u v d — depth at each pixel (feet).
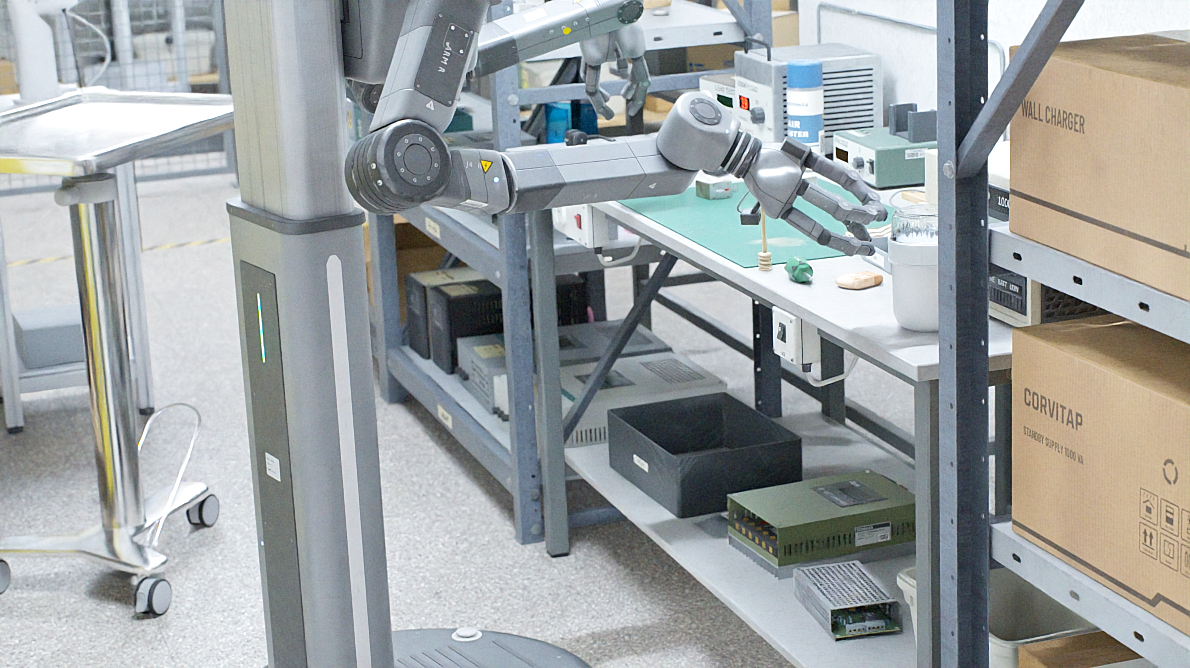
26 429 18.885
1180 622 8.139
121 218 18.682
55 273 24.574
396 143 9.059
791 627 12.120
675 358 16.933
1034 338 8.867
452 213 16.953
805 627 12.111
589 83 12.724
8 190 28.121
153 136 14.058
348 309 10.061
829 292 10.686
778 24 18.419
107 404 15.069
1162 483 8.129
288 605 10.583
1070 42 8.753
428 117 9.194
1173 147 7.714
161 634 14.349
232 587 15.100
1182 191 7.692
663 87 15.276
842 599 12.052
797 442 14.029
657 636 13.956
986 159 8.871
